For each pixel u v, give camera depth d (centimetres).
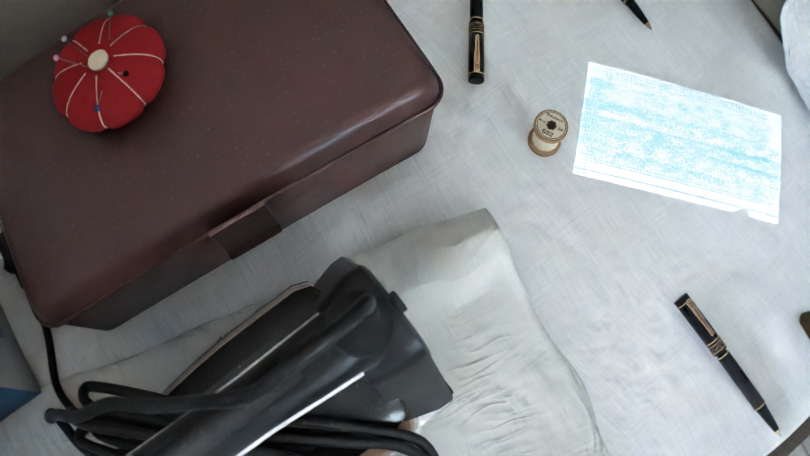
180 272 44.3
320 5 42.2
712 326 47.3
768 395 45.7
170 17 42.1
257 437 31.2
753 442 44.7
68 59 38.0
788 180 50.4
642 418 45.5
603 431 45.3
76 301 38.1
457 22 54.0
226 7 42.3
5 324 46.4
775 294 47.9
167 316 47.6
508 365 46.1
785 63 53.3
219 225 40.2
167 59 41.3
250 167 39.3
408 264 46.9
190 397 27.0
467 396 45.9
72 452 44.3
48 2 47.9
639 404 45.8
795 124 51.7
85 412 29.7
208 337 47.0
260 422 30.9
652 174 50.3
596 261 48.7
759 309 47.6
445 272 46.0
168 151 39.6
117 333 47.3
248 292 48.1
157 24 42.0
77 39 38.6
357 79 40.8
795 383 45.8
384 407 37.8
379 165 48.1
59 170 39.3
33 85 41.0
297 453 36.9
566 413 45.4
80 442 35.5
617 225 49.4
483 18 54.1
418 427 41.7
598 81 52.5
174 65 41.1
